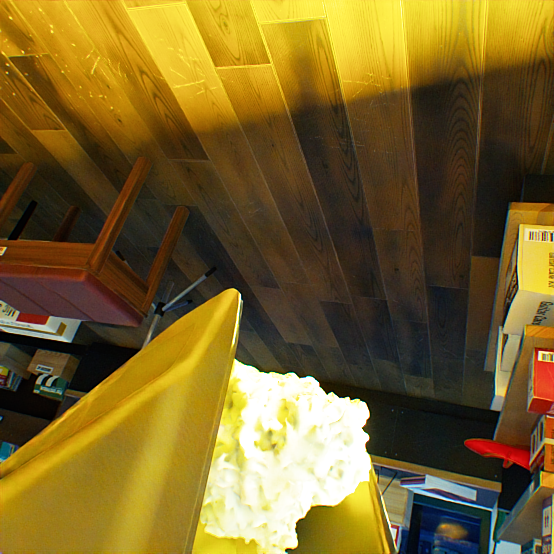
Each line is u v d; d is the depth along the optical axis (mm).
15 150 1939
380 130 1376
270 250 2097
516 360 1280
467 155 1373
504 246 1459
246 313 2761
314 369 3290
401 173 1500
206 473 51
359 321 2473
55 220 2376
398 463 3027
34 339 4499
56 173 2007
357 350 2809
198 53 1309
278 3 1131
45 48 1434
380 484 3342
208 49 1290
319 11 1122
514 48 1079
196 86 1411
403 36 1121
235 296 83
